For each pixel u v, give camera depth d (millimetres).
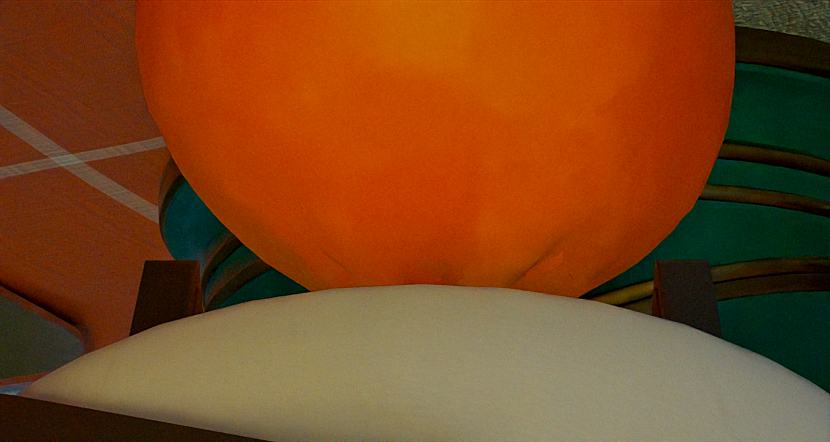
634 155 222
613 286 285
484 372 145
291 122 215
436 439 138
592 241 225
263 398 143
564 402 143
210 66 218
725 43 233
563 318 153
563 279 229
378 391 143
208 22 218
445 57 211
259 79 215
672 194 231
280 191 220
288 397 143
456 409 141
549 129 215
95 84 303
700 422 144
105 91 305
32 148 324
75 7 283
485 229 218
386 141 214
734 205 292
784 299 291
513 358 146
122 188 339
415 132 213
